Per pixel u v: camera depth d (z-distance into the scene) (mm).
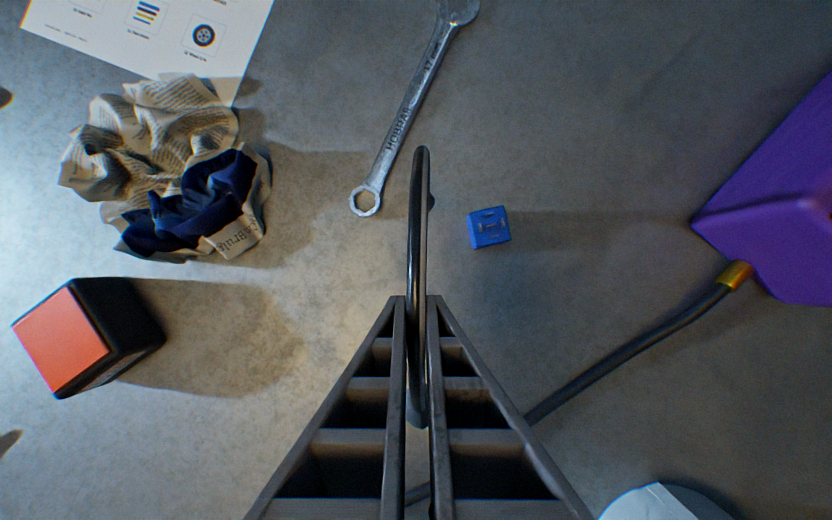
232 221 325
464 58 331
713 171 315
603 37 324
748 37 316
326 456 66
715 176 315
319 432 66
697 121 317
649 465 312
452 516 53
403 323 90
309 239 336
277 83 342
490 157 328
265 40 344
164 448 340
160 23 350
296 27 342
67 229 351
